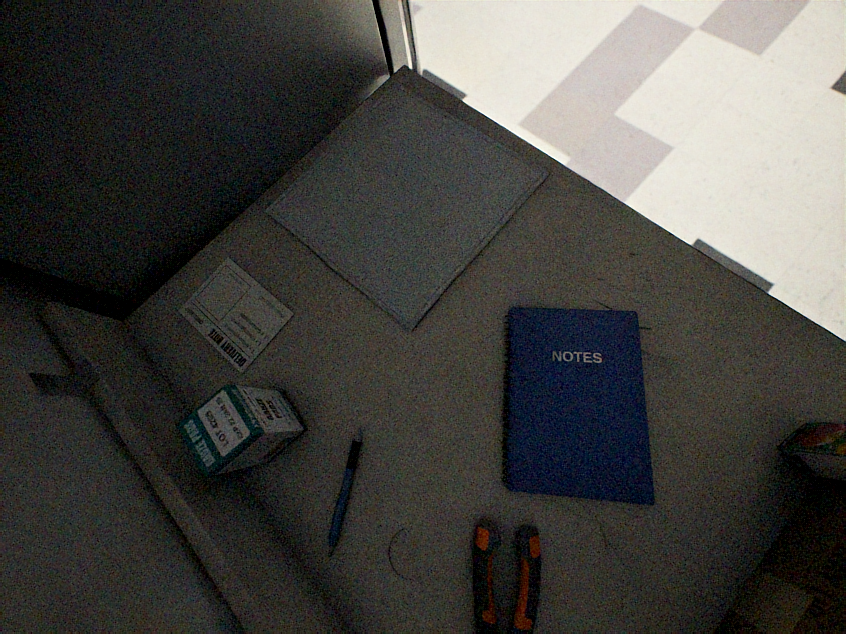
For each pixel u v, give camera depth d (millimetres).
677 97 1508
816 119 1401
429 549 372
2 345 353
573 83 1597
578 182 465
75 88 326
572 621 340
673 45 1582
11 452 280
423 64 1742
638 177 1431
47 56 301
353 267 469
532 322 410
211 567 310
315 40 453
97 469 323
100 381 374
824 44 1487
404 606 361
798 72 1466
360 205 494
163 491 334
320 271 478
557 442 373
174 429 397
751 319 392
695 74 1527
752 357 382
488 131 505
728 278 407
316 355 446
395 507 387
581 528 360
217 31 374
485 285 443
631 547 350
